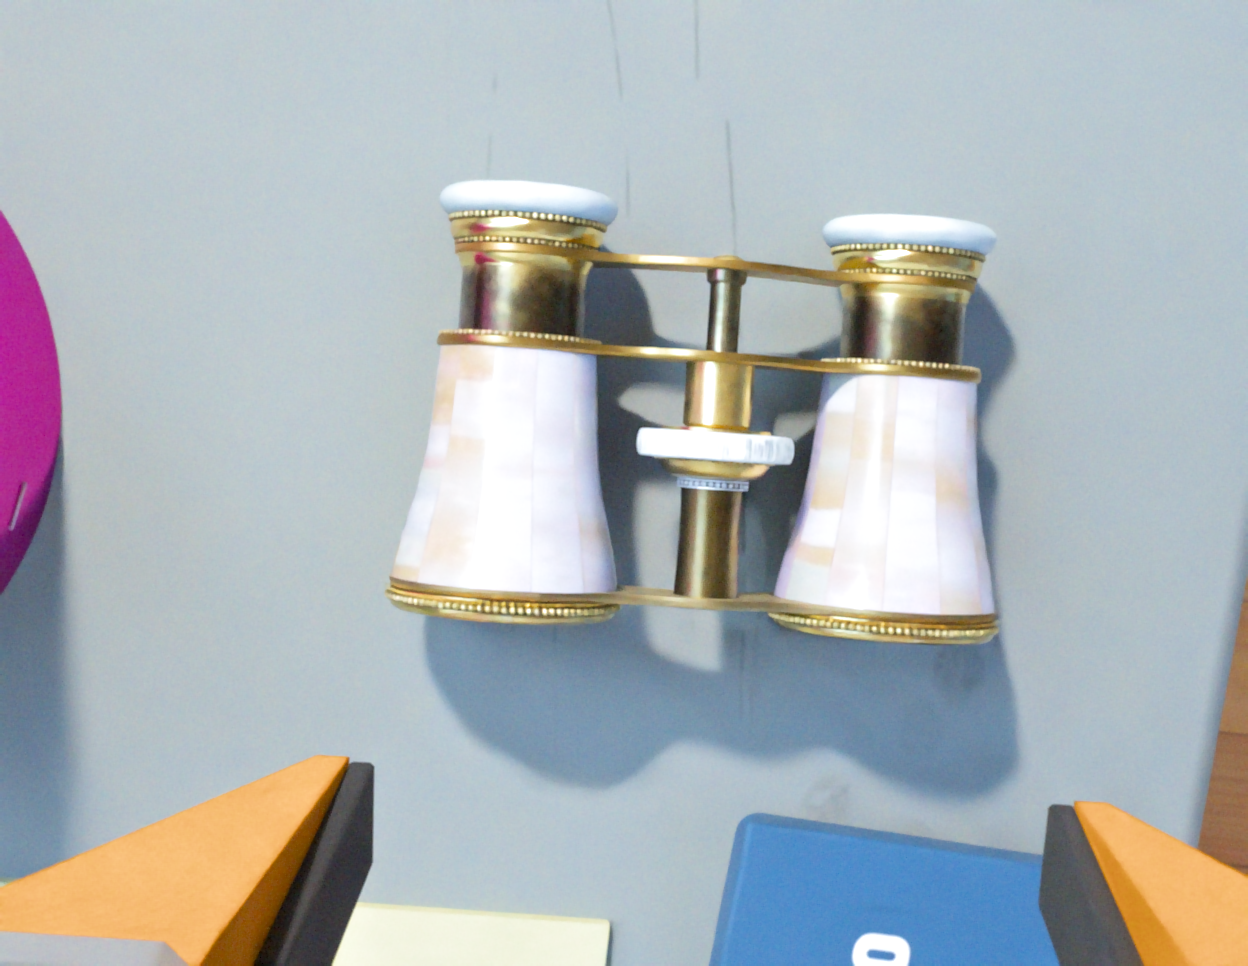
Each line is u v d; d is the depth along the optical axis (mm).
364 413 312
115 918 109
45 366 300
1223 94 327
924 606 291
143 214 304
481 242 289
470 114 310
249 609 313
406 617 316
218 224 306
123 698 311
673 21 313
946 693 331
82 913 109
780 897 313
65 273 303
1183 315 330
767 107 316
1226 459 334
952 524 295
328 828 134
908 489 294
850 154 319
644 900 327
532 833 323
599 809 324
